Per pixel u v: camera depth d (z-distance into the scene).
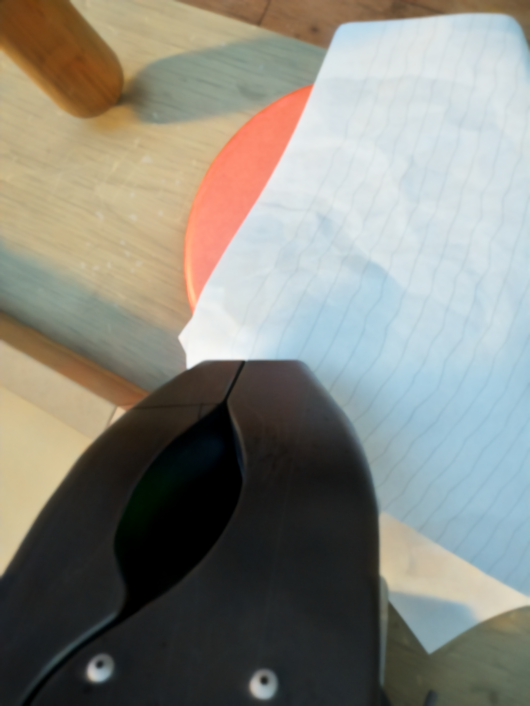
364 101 0.224
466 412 0.177
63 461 0.293
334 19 0.917
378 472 0.184
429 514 0.188
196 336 0.178
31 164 0.318
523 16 0.856
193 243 0.244
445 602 0.261
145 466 0.105
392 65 0.226
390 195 0.201
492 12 0.866
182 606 0.079
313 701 0.067
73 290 0.309
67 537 0.092
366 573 0.080
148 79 0.306
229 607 0.078
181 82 0.302
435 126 0.207
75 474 0.105
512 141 0.195
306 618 0.076
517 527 0.188
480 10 0.870
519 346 0.178
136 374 0.300
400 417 0.175
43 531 0.094
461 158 0.199
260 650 0.073
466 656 0.261
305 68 0.288
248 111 0.293
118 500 0.098
